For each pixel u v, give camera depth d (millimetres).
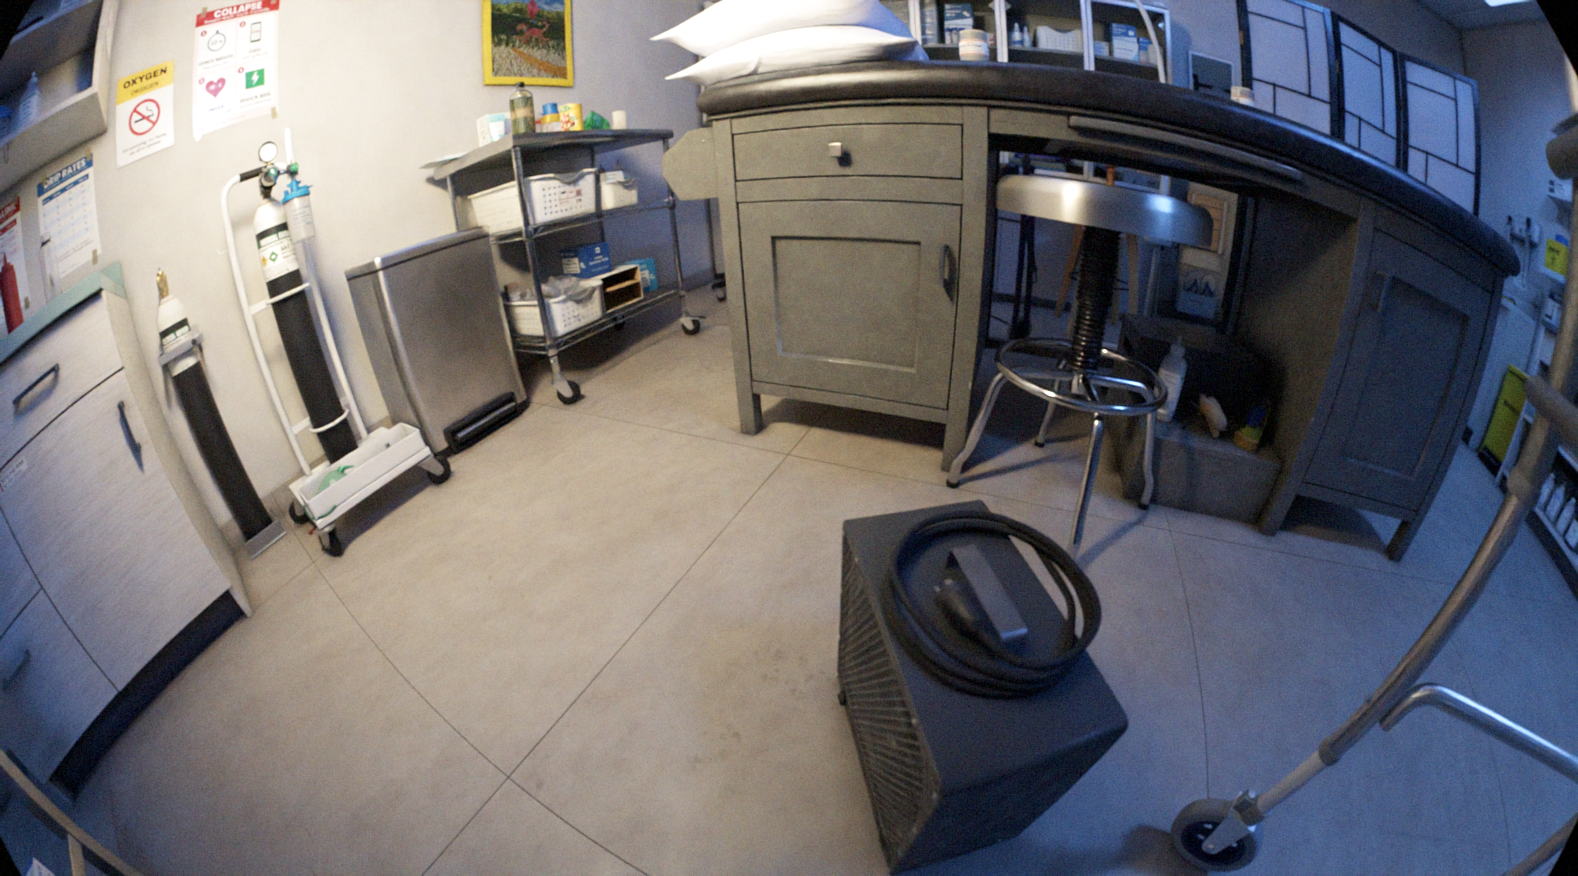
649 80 2097
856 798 508
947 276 894
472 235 1195
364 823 397
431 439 1225
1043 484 1035
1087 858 382
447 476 1170
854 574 491
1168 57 1362
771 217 985
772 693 652
